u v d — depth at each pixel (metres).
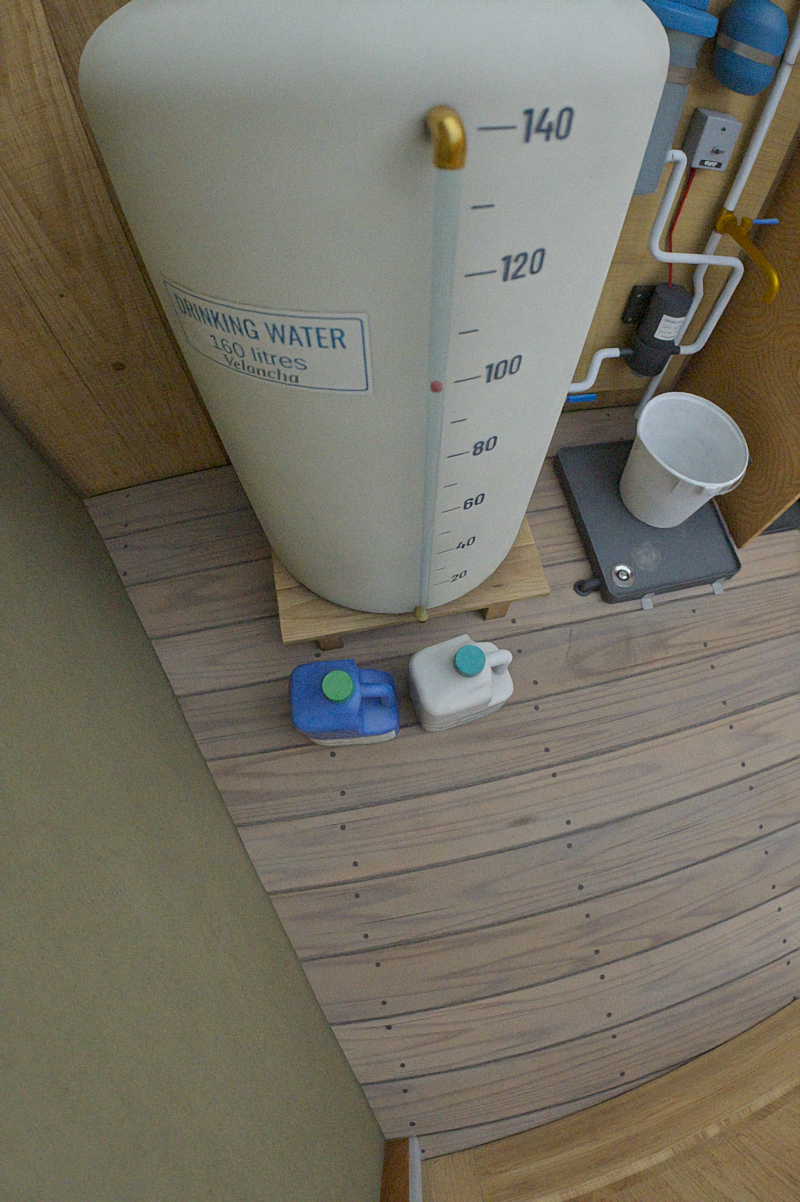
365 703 0.940
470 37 0.197
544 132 0.255
